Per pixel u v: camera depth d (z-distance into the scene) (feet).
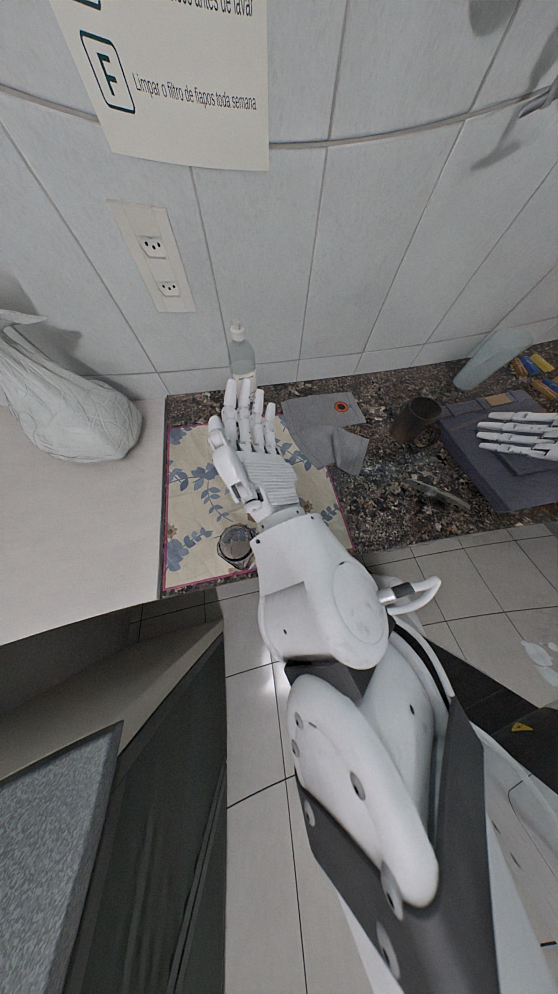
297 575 0.544
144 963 1.587
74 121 1.059
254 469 0.732
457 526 1.665
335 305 1.721
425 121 1.215
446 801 0.427
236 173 1.170
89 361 1.761
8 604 1.397
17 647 2.341
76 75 1.009
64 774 1.146
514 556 4.551
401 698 0.506
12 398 1.346
